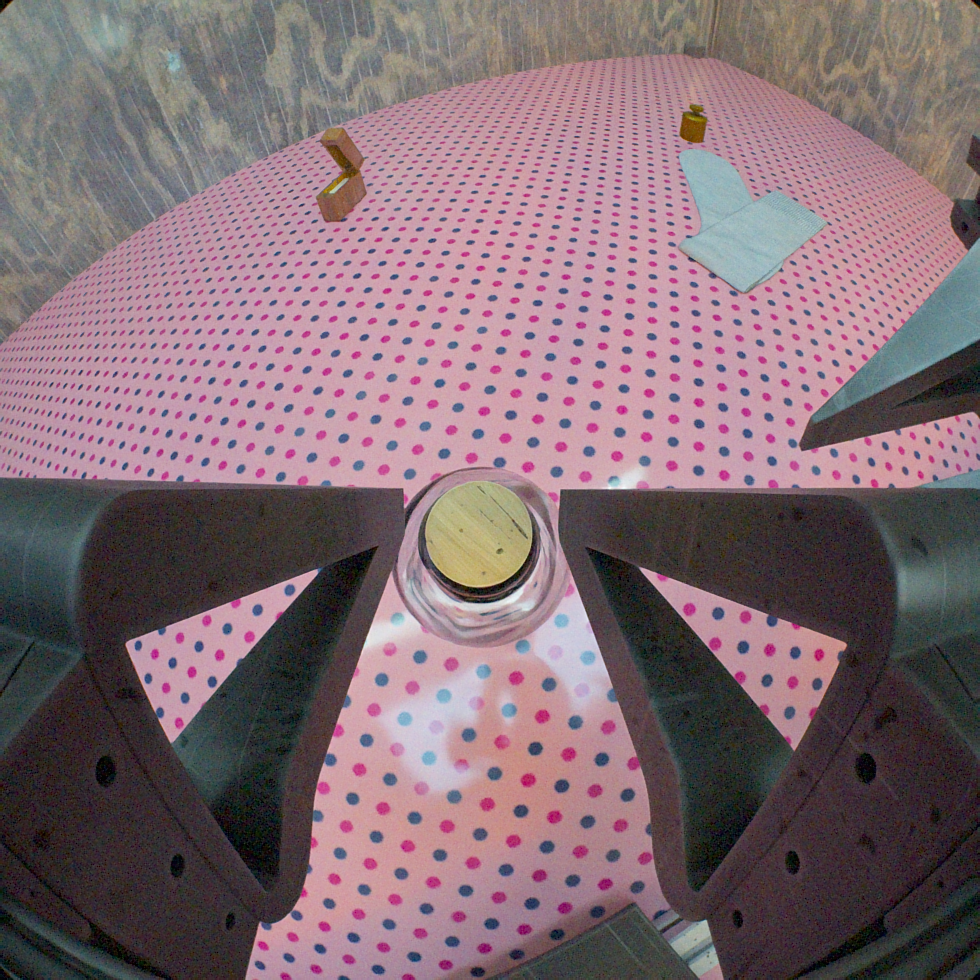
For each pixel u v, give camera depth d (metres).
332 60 0.421
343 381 0.306
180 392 0.318
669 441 0.271
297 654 0.061
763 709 0.205
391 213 0.387
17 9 0.126
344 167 0.376
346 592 0.072
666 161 0.410
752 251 0.337
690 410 0.279
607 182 0.391
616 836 0.186
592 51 0.564
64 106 0.264
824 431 0.071
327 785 0.204
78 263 0.423
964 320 0.052
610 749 0.205
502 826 0.193
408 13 0.407
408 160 0.433
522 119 0.465
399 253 0.359
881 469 0.253
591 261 0.340
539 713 0.216
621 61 0.580
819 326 0.305
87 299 0.402
